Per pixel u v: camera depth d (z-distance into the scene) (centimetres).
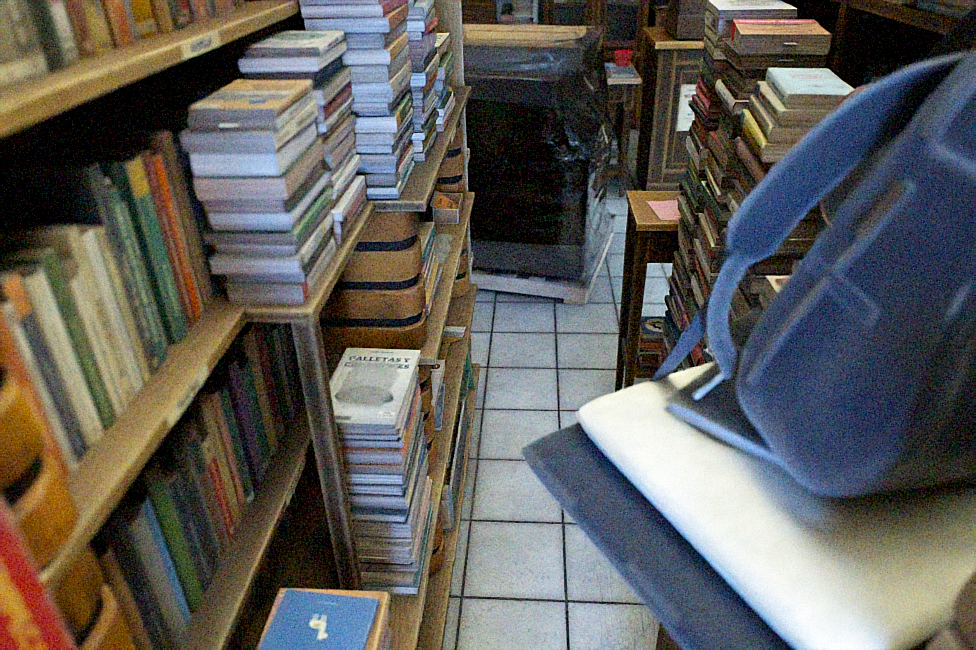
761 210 73.5
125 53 71.2
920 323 60.0
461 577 197.9
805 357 69.6
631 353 224.7
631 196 220.8
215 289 97.8
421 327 146.4
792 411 70.0
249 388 109.1
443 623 169.0
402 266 137.0
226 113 83.5
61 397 65.9
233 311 94.3
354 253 136.0
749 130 124.3
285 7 108.8
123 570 76.5
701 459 81.4
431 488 148.7
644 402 90.5
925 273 60.7
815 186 71.7
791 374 70.8
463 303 237.0
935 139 61.0
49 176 69.9
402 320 143.8
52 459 59.5
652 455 82.2
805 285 70.5
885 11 115.5
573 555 203.7
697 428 87.2
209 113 83.7
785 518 73.5
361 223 120.6
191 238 90.2
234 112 83.4
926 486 71.4
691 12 394.6
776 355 72.4
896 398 60.2
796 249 121.0
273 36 107.3
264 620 131.4
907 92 66.9
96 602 64.2
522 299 339.7
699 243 168.9
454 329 220.4
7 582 42.3
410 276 138.7
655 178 442.5
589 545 206.8
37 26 60.8
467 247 243.3
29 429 55.0
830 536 72.8
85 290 68.8
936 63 64.1
